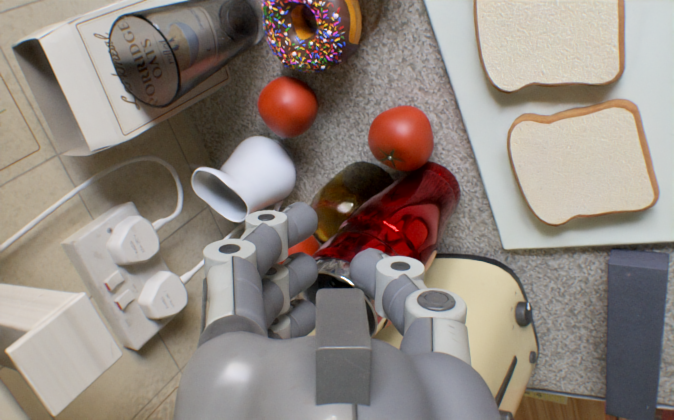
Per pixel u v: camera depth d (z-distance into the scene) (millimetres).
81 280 607
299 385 153
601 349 587
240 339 176
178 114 722
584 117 453
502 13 444
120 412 636
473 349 503
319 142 642
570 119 460
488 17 452
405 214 486
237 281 219
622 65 417
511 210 548
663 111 430
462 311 253
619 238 504
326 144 638
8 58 552
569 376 629
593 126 453
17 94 558
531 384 665
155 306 618
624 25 409
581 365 612
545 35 436
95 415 611
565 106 469
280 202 688
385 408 149
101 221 599
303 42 536
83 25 500
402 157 528
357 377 144
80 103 505
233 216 649
